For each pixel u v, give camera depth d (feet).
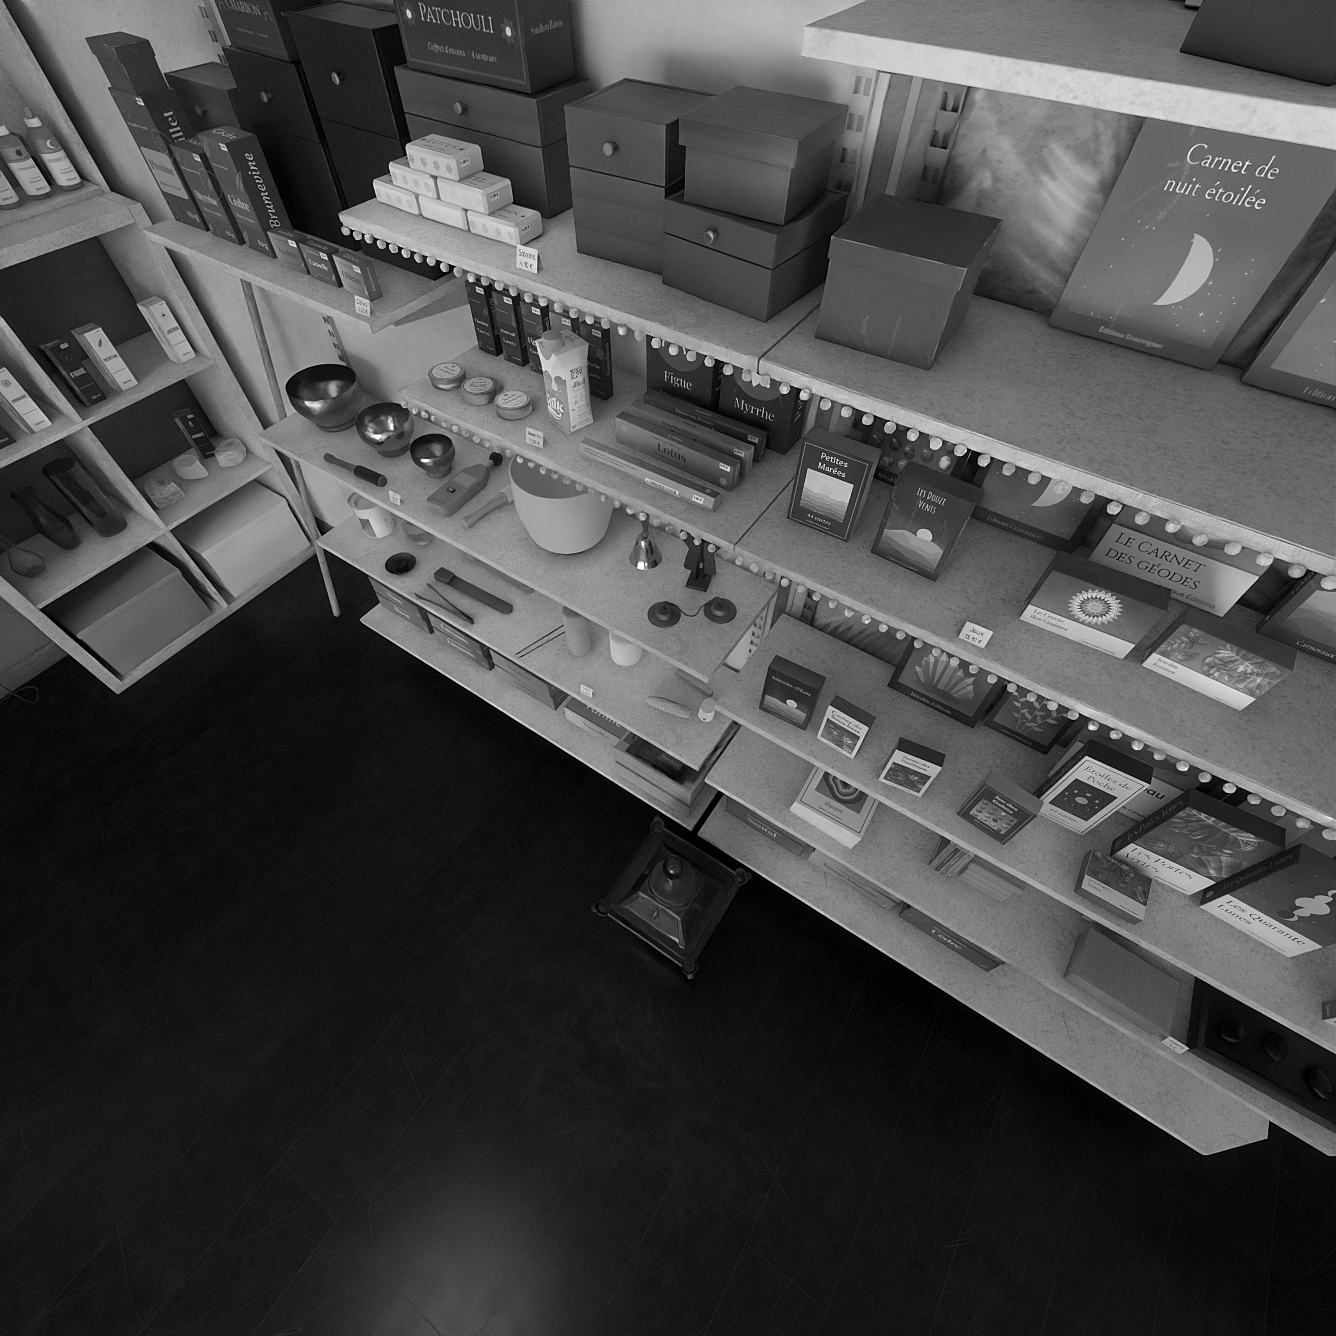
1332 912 2.942
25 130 5.369
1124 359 2.341
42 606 6.178
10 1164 4.755
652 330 2.488
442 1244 4.525
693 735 5.036
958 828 3.648
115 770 6.610
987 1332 4.299
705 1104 5.015
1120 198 2.159
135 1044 5.206
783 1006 5.418
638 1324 4.303
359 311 3.526
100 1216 4.591
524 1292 4.387
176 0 3.977
